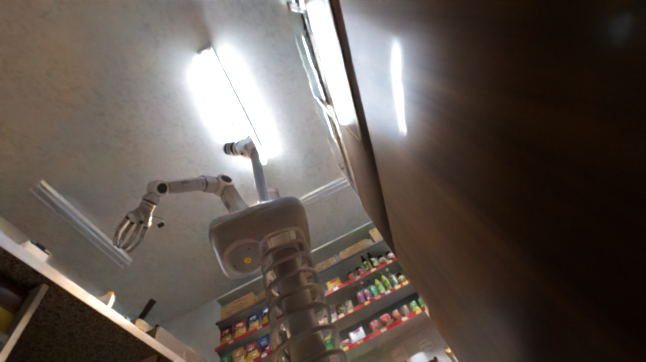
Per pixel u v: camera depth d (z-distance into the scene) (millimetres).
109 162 2660
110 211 2905
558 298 165
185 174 2930
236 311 3414
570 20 101
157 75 2412
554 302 170
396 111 276
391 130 309
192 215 3199
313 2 395
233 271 1176
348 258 3337
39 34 2072
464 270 275
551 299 171
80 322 921
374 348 2787
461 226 244
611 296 131
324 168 3381
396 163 337
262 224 1096
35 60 2139
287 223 1128
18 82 2177
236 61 2529
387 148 346
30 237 2809
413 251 423
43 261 881
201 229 3328
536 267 172
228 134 2844
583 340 160
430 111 216
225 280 3856
